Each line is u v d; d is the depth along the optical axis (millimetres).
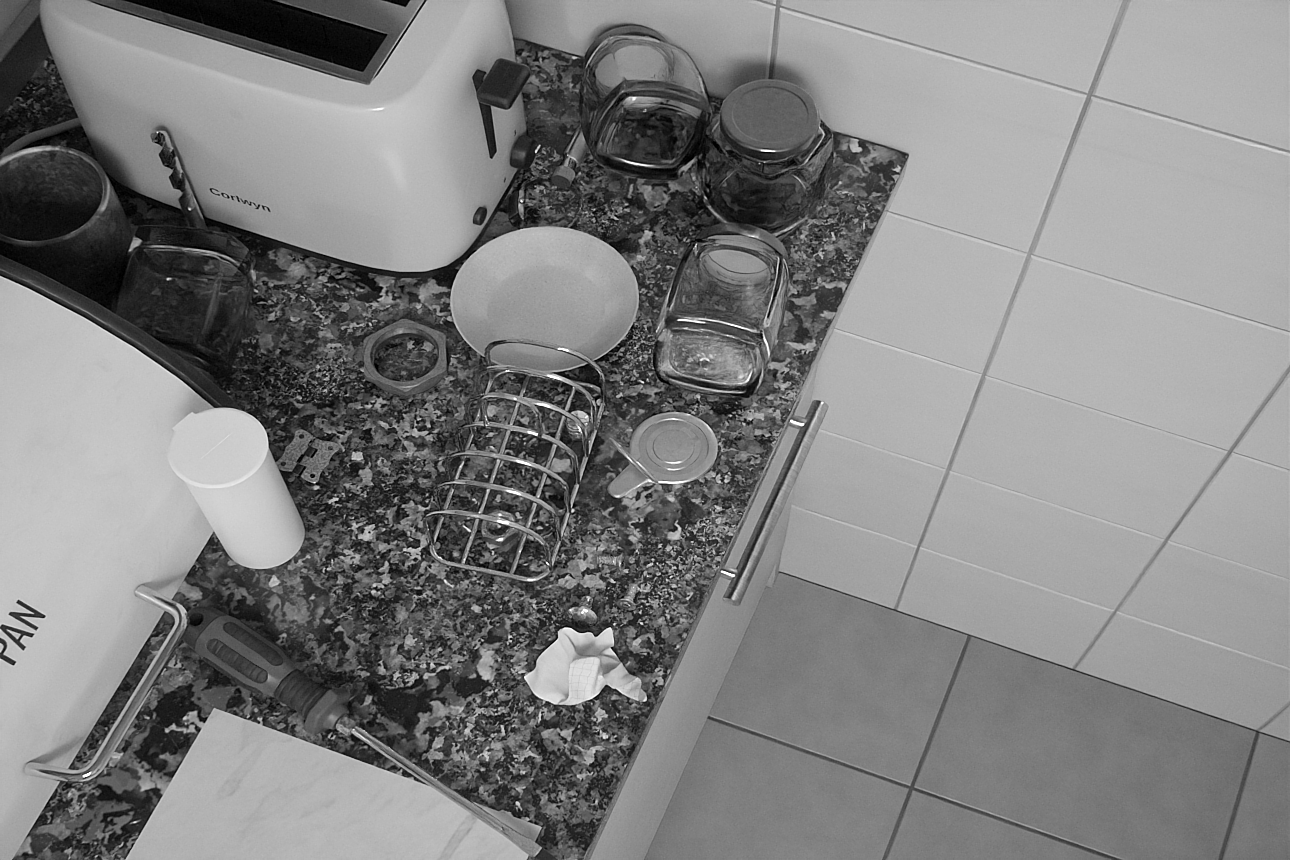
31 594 985
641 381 1176
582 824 1037
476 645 1088
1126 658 1942
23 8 1275
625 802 1413
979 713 1999
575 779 1050
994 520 1754
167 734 1059
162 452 1048
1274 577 1652
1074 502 1660
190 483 989
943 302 1432
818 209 1242
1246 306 1292
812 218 1238
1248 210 1195
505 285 1205
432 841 1031
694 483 1141
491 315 1194
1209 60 1083
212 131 1104
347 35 1086
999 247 1337
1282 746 1986
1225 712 1979
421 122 1064
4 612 974
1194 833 1939
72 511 1003
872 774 1966
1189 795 1959
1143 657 1924
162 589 1074
